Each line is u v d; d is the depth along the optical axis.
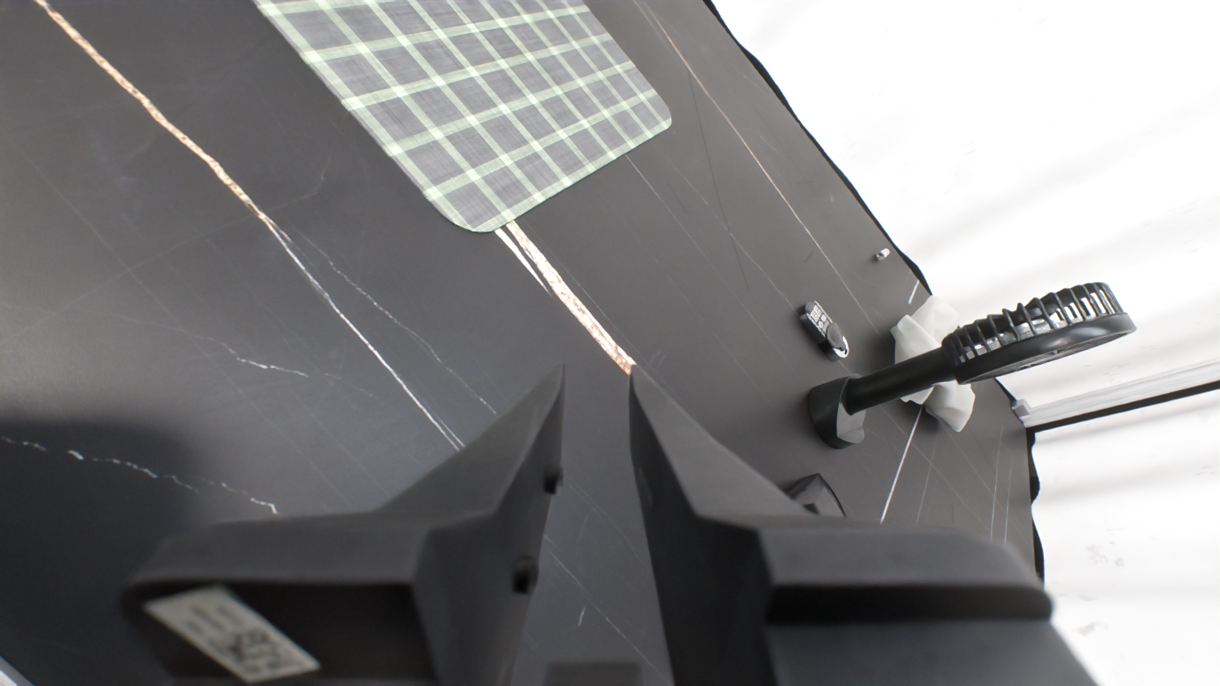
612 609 0.281
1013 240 0.703
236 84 0.275
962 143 0.669
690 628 0.079
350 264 0.273
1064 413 0.749
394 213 0.300
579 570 0.279
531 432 0.093
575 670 0.055
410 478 0.248
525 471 0.087
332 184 0.285
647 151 0.481
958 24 0.606
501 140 0.373
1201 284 0.612
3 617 0.161
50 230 0.206
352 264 0.274
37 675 0.160
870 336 0.599
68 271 0.204
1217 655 0.450
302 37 0.309
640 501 0.111
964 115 0.655
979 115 0.646
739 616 0.058
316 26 0.318
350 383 0.249
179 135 0.248
